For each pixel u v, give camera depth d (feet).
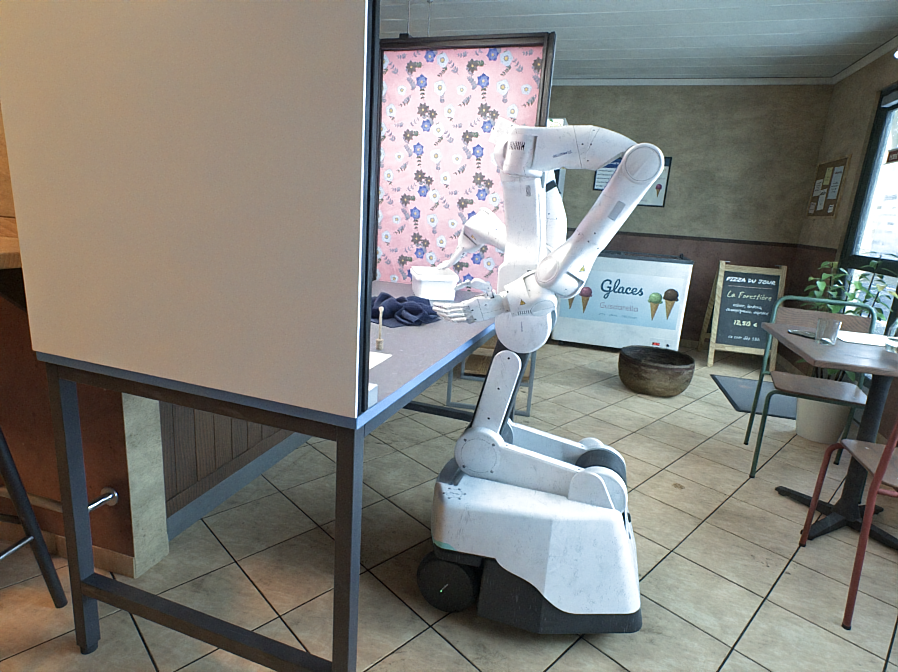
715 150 15.354
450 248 7.828
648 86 15.512
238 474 6.845
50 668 4.241
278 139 2.760
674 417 10.574
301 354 2.985
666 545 6.365
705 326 15.761
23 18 3.173
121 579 5.227
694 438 9.603
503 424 5.159
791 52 12.410
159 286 3.240
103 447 4.997
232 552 5.715
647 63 13.932
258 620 4.830
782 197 15.118
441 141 7.554
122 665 4.302
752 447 9.391
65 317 3.576
